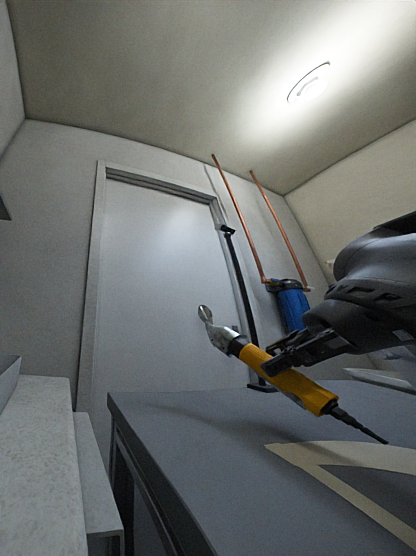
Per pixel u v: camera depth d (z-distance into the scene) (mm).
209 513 99
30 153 912
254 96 788
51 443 179
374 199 889
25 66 771
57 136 1021
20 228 717
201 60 694
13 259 660
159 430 216
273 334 764
